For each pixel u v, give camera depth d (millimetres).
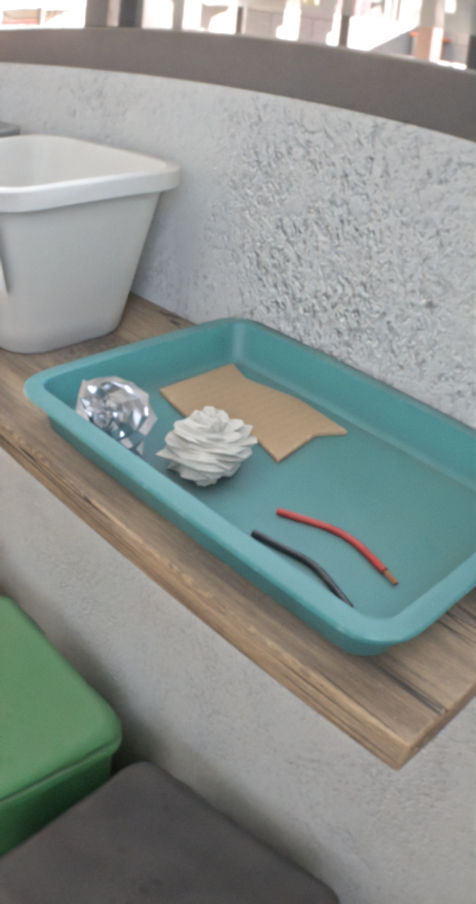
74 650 1008
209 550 361
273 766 735
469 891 572
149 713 903
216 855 654
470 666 312
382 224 443
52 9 3234
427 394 461
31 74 658
